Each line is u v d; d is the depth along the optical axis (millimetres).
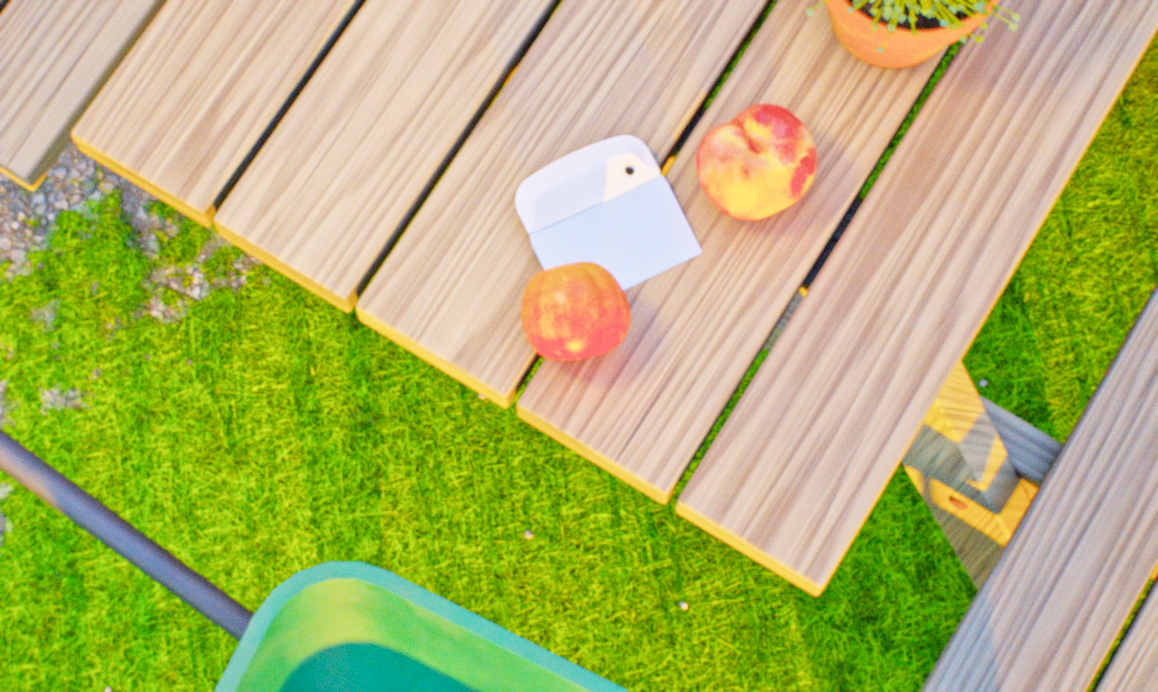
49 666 2441
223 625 2048
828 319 1771
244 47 1833
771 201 1741
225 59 1830
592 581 2470
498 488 2497
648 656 2447
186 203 1797
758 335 1768
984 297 1776
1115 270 2569
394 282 1779
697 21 1841
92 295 2556
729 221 1794
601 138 1812
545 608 2461
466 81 1825
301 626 1861
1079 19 1841
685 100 1822
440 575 2471
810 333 1768
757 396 1754
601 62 1830
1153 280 2566
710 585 2469
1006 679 1994
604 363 1762
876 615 2461
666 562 2476
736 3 1845
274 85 1824
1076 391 2530
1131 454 2050
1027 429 2097
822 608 2462
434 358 1773
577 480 2500
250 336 2544
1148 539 2029
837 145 1812
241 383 2529
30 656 2444
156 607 2460
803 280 1793
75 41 2156
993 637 2004
